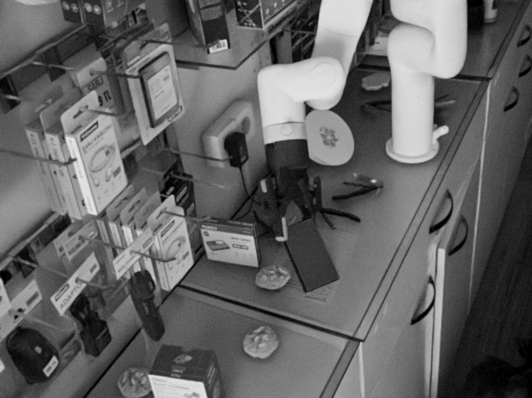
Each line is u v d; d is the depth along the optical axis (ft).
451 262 5.661
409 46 4.489
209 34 3.574
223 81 4.554
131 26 3.469
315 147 4.961
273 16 3.882
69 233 3.278
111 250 3.564
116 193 2.945
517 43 6.993
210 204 4.719
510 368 6.166
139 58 3.142
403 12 4.323
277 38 5.149
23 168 3.103
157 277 3.537
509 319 7.774
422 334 5.378
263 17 3.788
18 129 3.031
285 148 3.554
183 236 3.504
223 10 3.526
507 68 6.713
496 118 6.699
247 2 3.773
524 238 8.844
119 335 4.040
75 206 2.881
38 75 2.983
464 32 4.317
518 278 8.278
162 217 3.360
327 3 3.662
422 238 4.659
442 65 4.354
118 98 3.295
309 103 3.810
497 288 8.191
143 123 3.287
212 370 3.279
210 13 3.511
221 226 4.184
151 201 3.395
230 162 4.524
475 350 7.482
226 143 4.434
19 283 3.220
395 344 4.537
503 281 8.271
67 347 3.532
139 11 3.478
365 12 3.653
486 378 5.886
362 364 3.846
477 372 5.927
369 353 3.940
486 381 5.834
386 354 4.349
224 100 4.615
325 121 5.109
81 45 3.186
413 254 4.497
